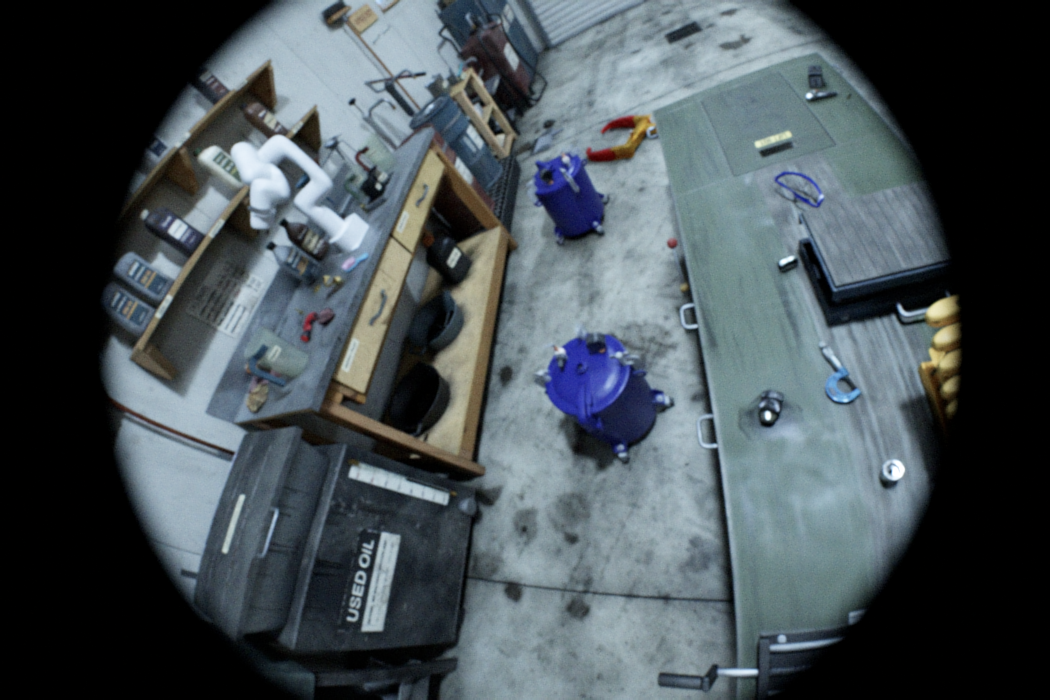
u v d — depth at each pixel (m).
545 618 1.261
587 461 1.488
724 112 1.274
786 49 2.094
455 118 2.428
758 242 0.951
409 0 2.942
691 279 1.007
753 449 0.728
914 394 0.605
